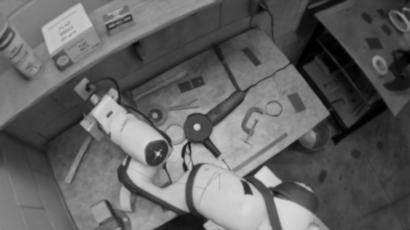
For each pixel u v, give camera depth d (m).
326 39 2.273
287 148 2.020
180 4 0.651
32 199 0.857
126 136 0.594
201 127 1.069
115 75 1.073
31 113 0.912
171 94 1.218
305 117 1.173
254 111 1.186
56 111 1.015
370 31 1.399
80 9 0.570
